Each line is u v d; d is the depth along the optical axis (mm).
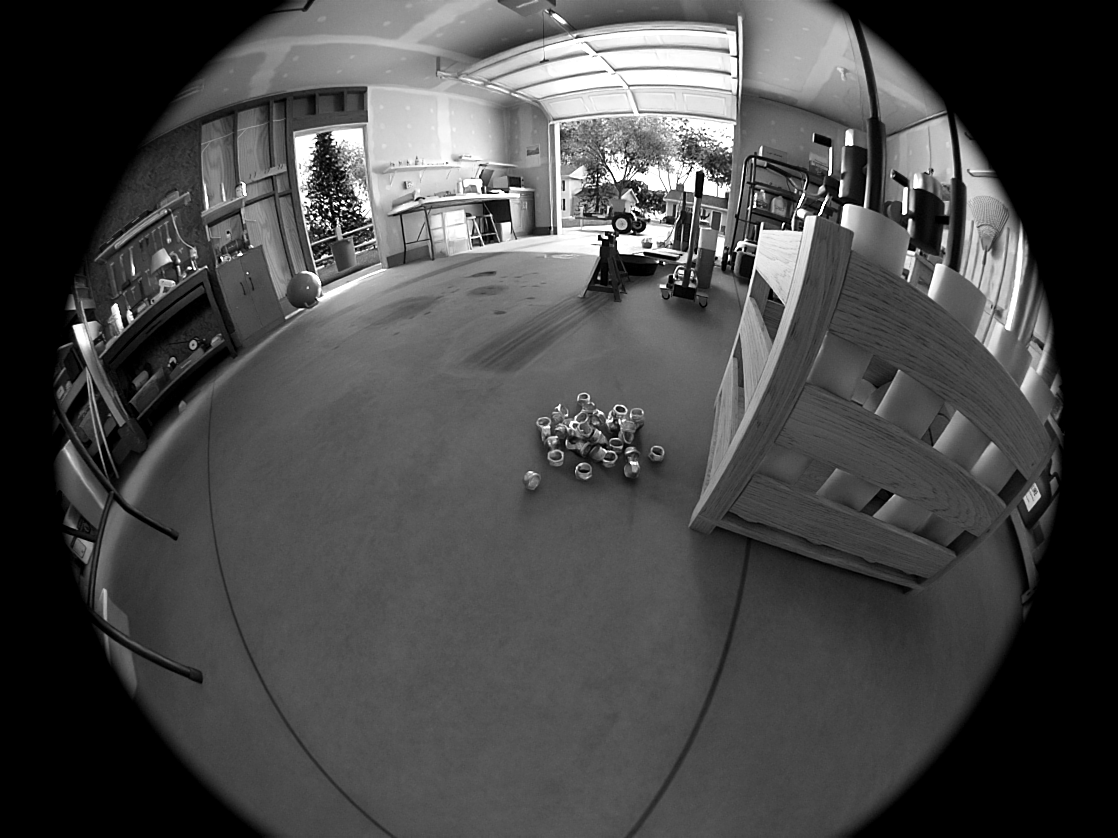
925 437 189
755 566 331
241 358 1228
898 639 145
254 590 262
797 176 1835
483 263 2134
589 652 273
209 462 477
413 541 384
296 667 196
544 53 1152
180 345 933
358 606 295
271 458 505
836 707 127
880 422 158
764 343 258
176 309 632
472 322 1030
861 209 94
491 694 231
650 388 668
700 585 324
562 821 100
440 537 392
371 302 1533
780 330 202
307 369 869
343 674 214
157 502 298
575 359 776
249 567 290
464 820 90
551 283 1441
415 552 371
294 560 327
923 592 171
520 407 622
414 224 2903
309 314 1693
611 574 350
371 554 360
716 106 1656
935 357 91
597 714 213
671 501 432
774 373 208
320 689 185
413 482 470
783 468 270
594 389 667
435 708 209
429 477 479
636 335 900
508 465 500
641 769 151
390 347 918
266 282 1420
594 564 362
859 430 178
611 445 509
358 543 372
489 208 3720
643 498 440
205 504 363
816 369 202
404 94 1557
